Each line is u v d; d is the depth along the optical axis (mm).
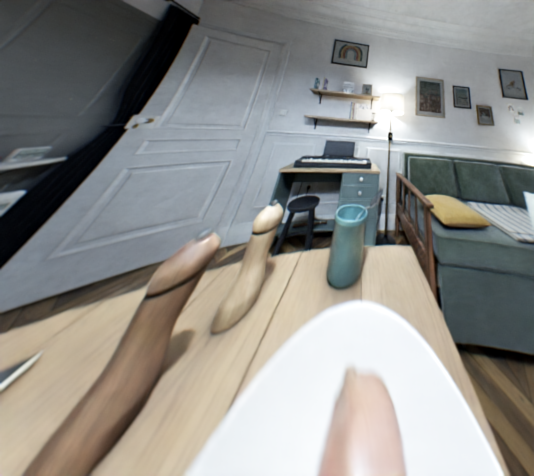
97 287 1429
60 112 1472
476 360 999
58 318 383
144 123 1646
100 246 1489
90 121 1567
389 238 1639
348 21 2403
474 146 2243
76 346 337
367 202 1472
